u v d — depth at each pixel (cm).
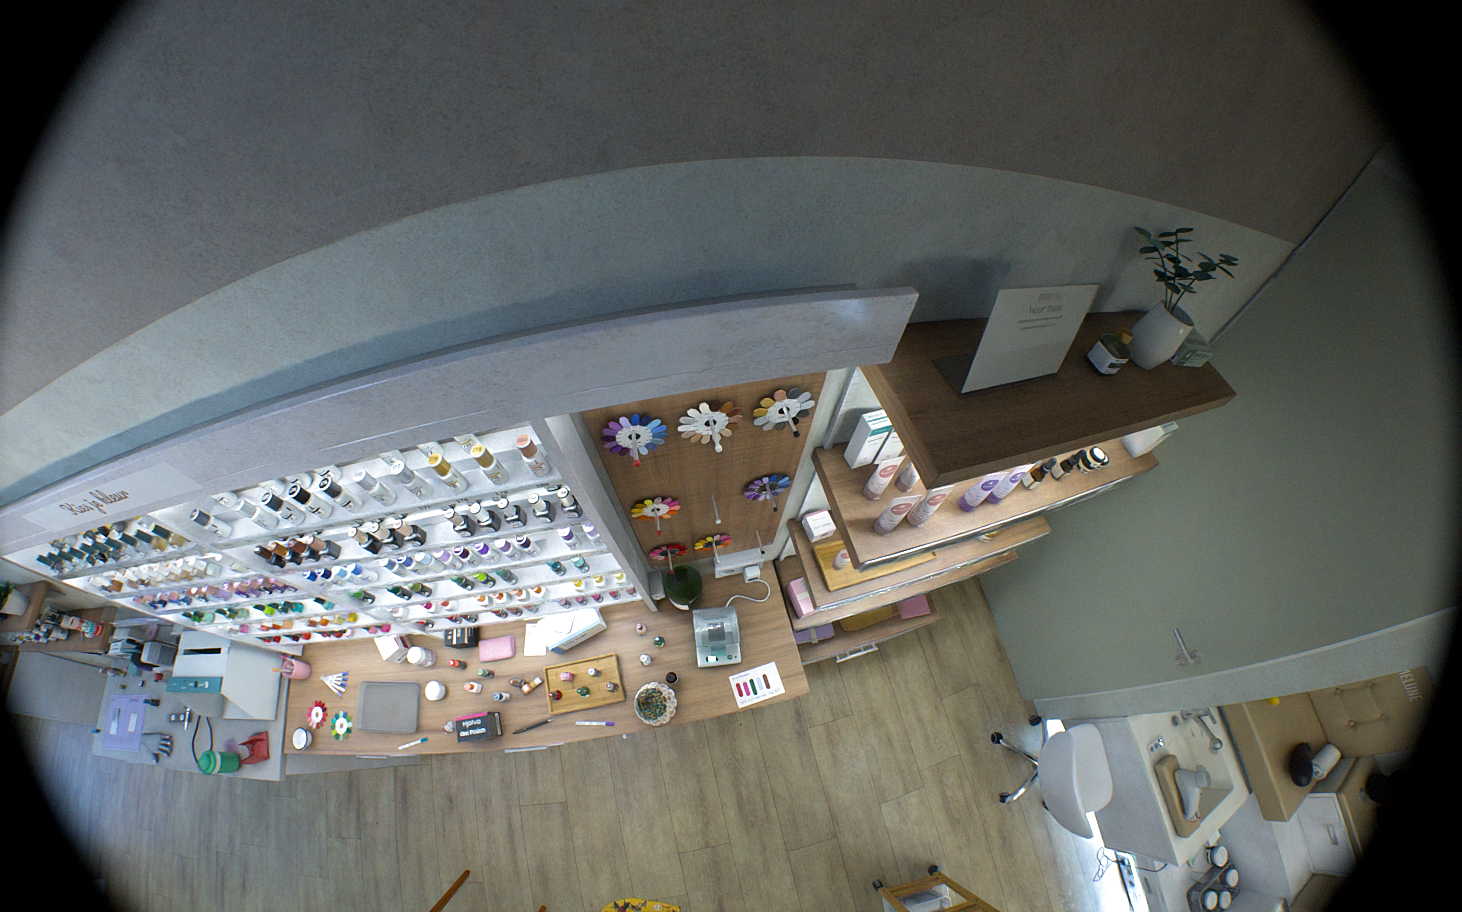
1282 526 67.4
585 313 46.2
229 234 24.5
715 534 104.5
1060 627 158.3
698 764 173.5
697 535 102.5
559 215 35.7
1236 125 30.9
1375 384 41.5
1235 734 104.8
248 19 13.3
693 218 39.4
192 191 20.0
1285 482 66.4
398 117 23.8
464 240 34.9
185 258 23.7
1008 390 51.4
